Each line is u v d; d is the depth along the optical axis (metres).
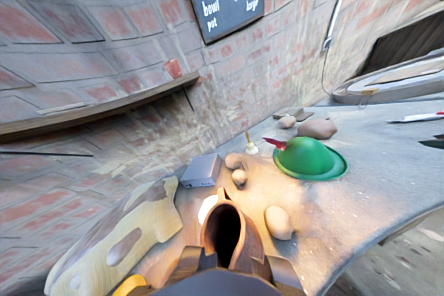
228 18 0.585
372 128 0.481
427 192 0.306
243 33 0.647
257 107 0.876
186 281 0.065
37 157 0.542
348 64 1.092
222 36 0.598
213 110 0.739
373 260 0.703
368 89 0.553
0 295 0.709
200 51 0.594
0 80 0.458
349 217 0.292
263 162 0.525
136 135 0.622
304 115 0.717
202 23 0.550
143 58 0.524
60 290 0.357
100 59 0.488
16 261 0.675
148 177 0.738
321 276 0.246
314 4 0.759
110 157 0.618
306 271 0.253
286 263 0.094
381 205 0.299
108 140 0.587
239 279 0.063
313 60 0.921
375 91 0.539
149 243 0.390
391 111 0.526
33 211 0.611
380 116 0.520
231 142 0.821
